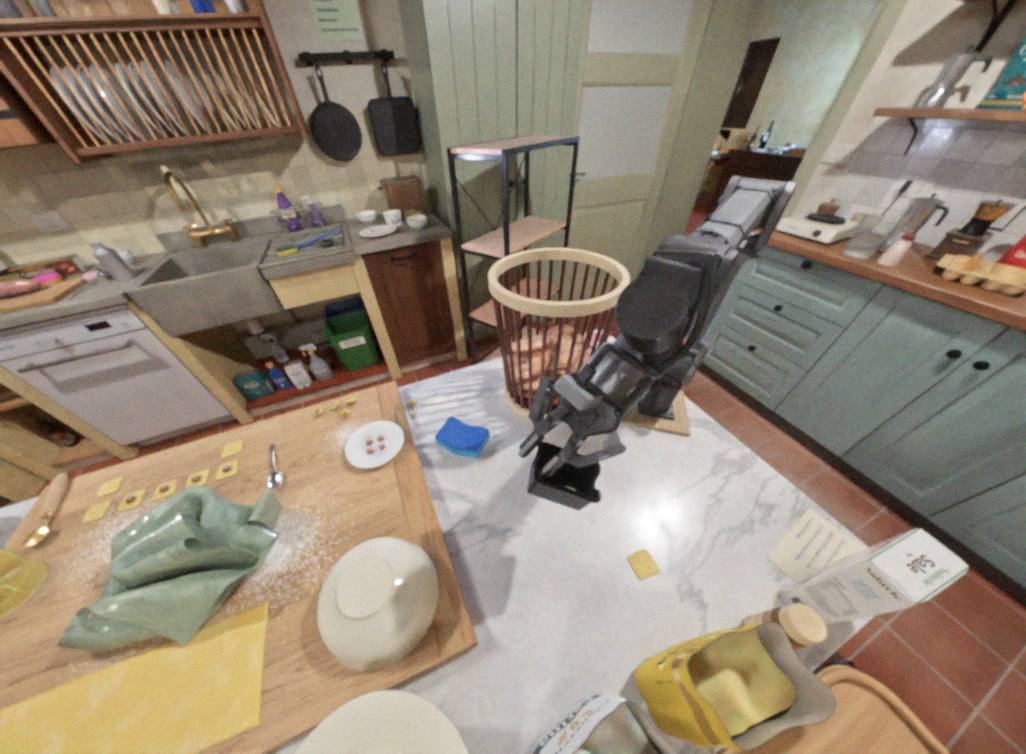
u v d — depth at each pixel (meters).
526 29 1.328
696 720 0.263
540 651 0.402
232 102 1.319
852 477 1.456
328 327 1.977
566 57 1.449
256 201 1.664
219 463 0.613
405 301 1.809
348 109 1.571
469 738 0.346
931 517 1.203
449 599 0.430
